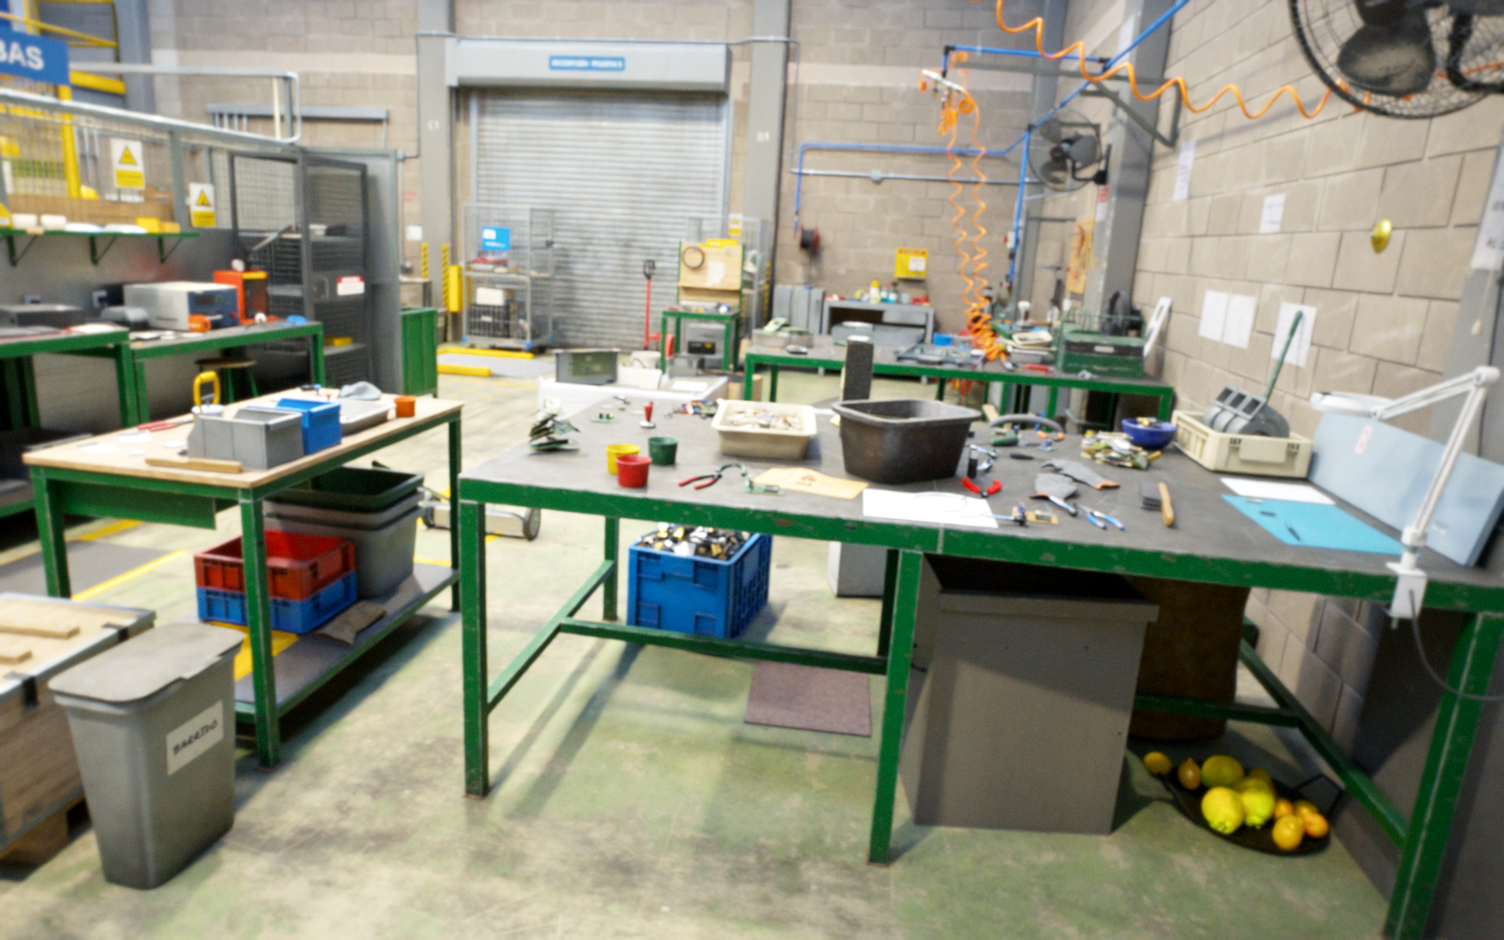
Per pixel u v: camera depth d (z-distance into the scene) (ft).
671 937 6.283
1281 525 6.939
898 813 7.821
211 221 18.577
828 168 33.229
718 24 32.808
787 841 7.374
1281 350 10.837
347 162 19.973
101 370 16.194
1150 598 8.783
